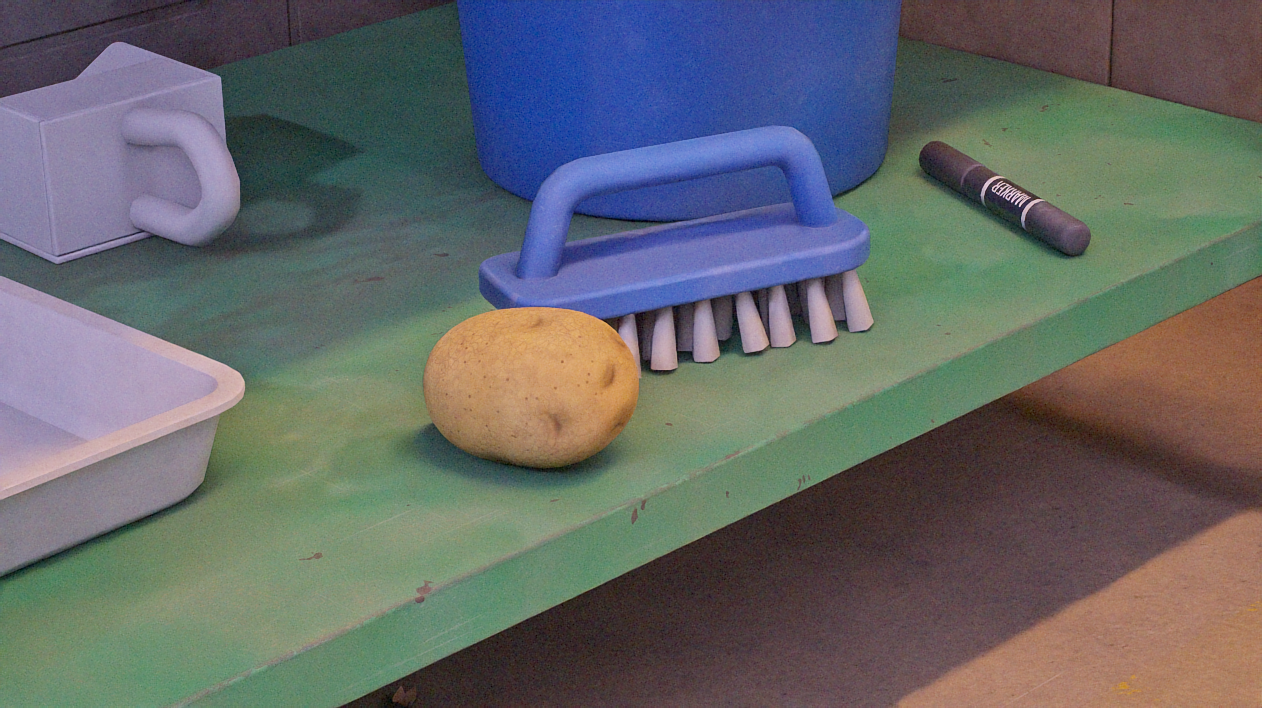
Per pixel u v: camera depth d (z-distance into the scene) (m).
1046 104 1.519
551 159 1.367
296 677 0.980
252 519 1.074
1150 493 1.536
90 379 1.143
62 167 1.318
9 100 1.337
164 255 1.340
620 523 1.079
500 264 1.192
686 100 1.330
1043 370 1.251
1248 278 1.352
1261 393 1.655
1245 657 1.366
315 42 1.663
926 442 1.601
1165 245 1.318
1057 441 1.601
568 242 1.215
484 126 1.406
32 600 1.017
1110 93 1.534
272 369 1.208
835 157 1.375
